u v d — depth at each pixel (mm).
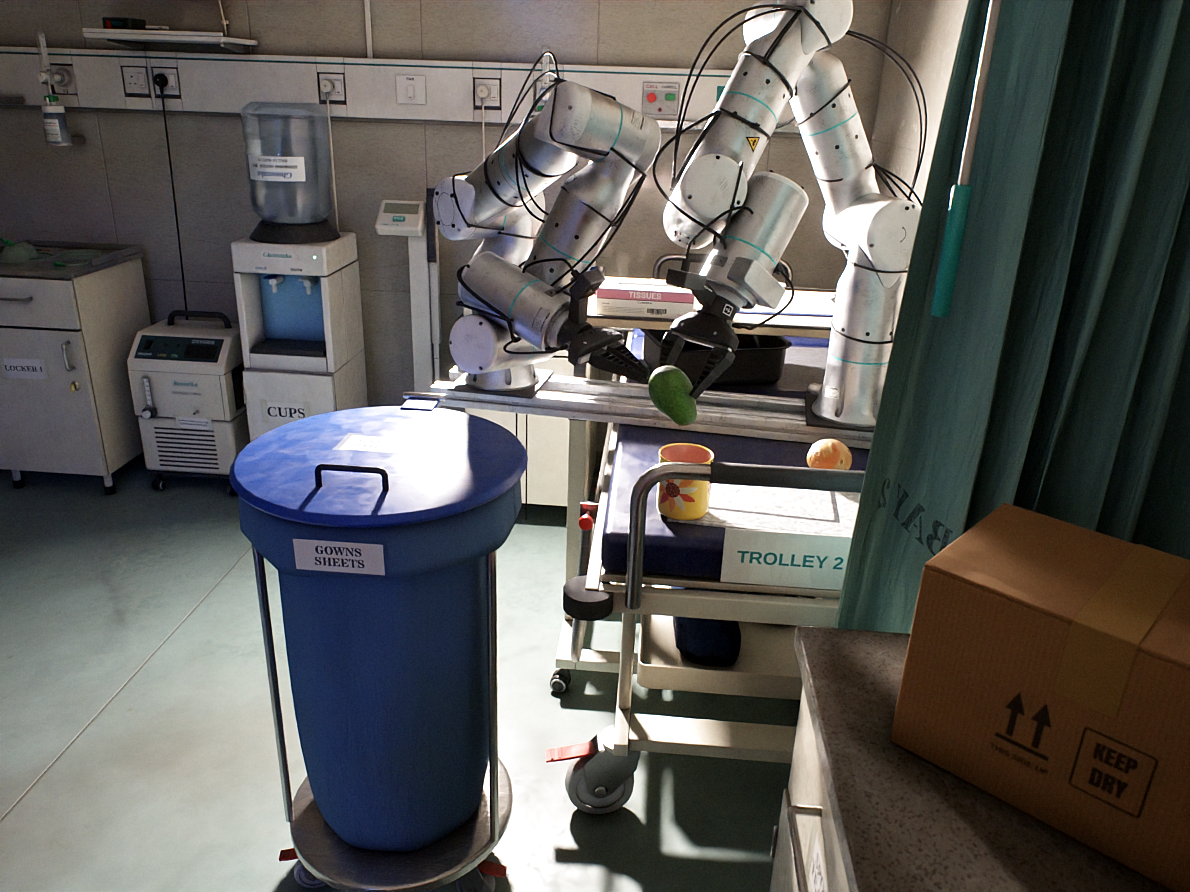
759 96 1423
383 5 2975
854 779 820
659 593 1371
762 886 1727
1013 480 995
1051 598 746
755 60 1432
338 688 1409
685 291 1888
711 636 1970
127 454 3279
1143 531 1092
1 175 3297
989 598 761
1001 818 782
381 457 1399
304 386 3032
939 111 2267
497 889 1702
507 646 2438
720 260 1325
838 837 784
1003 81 930
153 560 2807
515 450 1466
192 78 3069
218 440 3165
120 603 2575
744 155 1426
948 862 735
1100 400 996
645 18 2923
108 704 2163
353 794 1495
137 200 3289
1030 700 757
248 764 1989
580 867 1756
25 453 3152
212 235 3313
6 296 2943
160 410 3141
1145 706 692
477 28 2977
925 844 752
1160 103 909
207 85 3073
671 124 2978
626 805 1911
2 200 3332
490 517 1348
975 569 788
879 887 709
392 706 1413
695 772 2010
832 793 817
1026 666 752
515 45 2986
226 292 3390
